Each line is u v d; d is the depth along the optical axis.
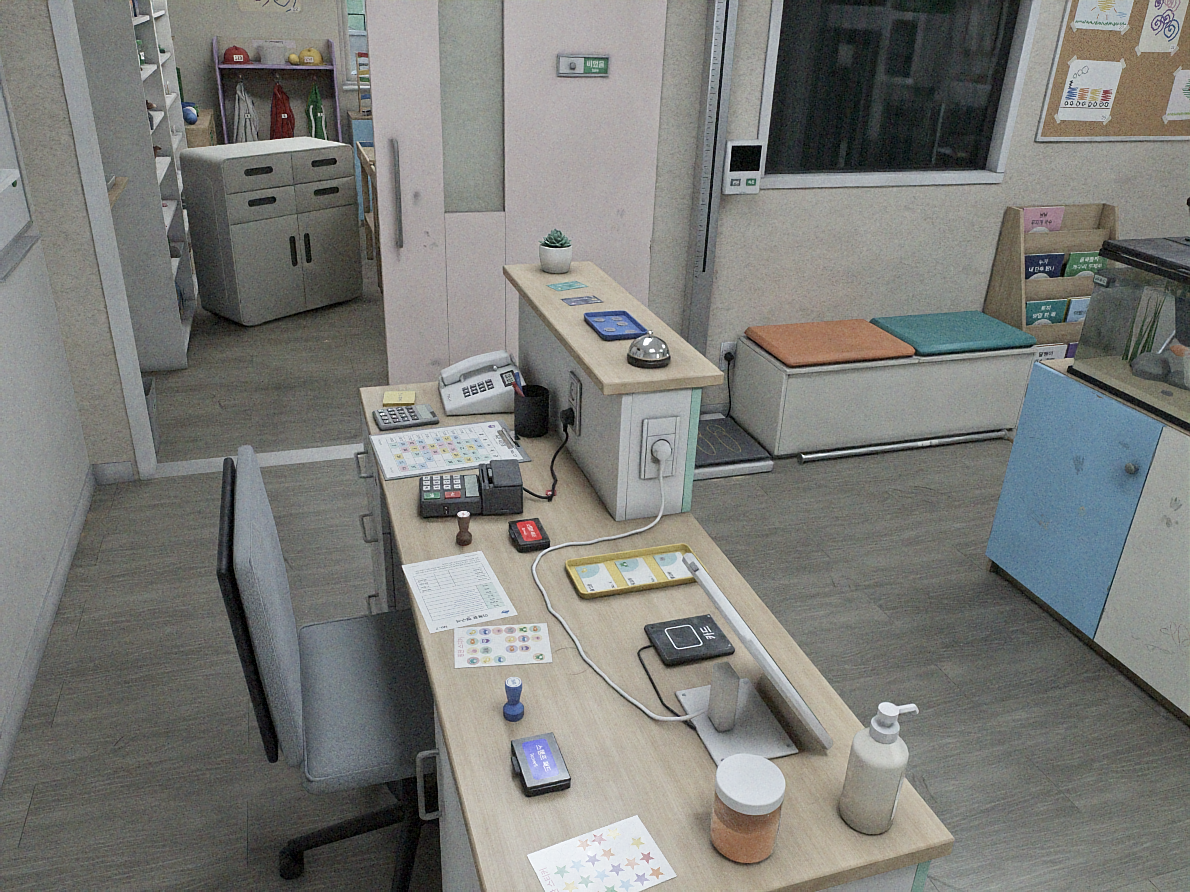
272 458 3.662
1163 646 2.468
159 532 3.146
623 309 2.104
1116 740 2.417
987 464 3.850
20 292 2.747
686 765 1.272
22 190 2.839
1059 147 4.106
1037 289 4.177
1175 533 2.399
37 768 2.197
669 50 3.407
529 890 1.086
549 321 2.019
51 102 2.892
